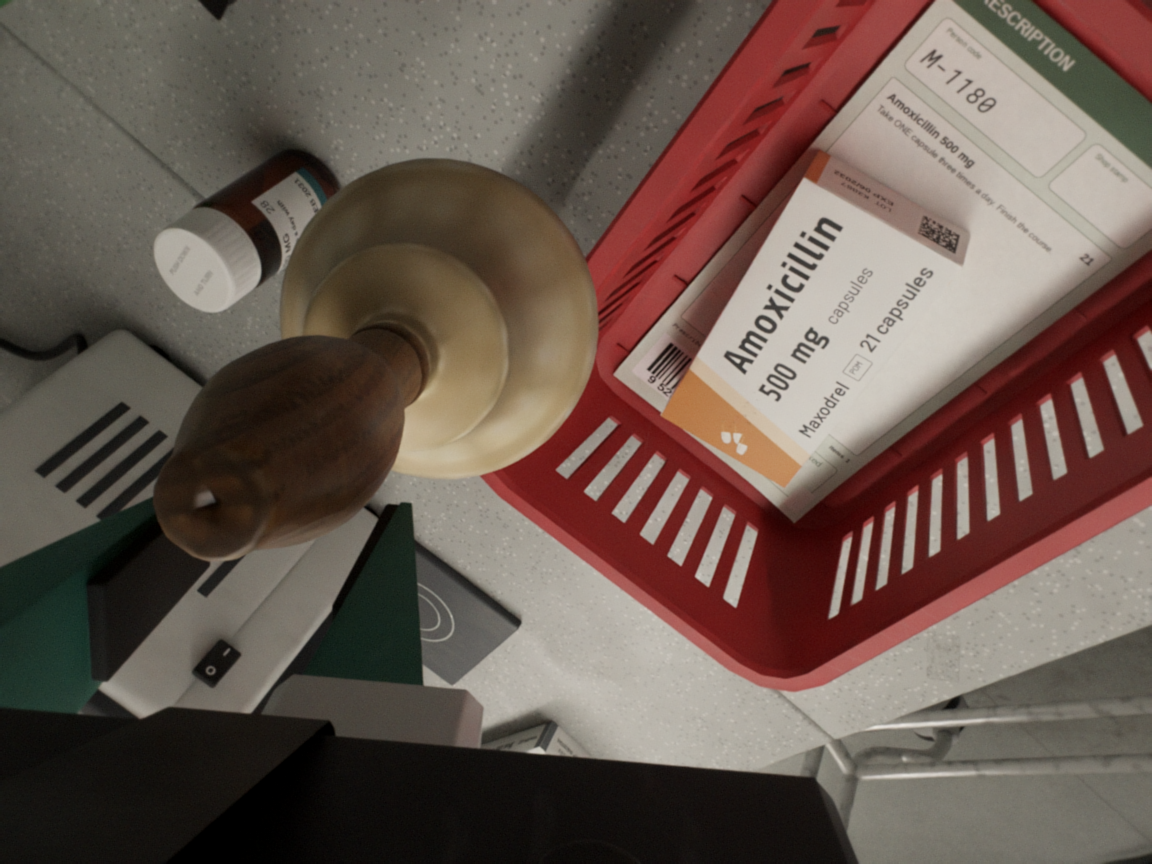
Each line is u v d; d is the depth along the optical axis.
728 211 0.369
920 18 0.305
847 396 0.365
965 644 0.456
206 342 0.540
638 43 0.346
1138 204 0.310
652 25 0.340
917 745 1.899
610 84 0.359
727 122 0.274
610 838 0.056
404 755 0.061
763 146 0.347
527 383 0.235
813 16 0.252
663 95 0.354
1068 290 0.335
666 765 0.063
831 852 0.056
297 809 0.056
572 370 0.250
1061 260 0.329
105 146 0.479
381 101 0.402
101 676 0.108
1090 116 0.300
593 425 0.430
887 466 0.410
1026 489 0.393
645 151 0.370
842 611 0.397
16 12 0.450
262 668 0.480
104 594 0.105
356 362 0.131
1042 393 0.352
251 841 0.053
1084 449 0.319
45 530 0.463
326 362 0.124
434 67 0.383
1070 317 0.343
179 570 0.127
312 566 0.522
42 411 0.493
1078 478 0.313
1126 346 0.325
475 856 0.053
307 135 0.427
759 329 0.362
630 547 0.412
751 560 0.434
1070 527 0.308
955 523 0.360
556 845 0.055
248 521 0.103
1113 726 1.675
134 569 0.112
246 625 0.487
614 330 0.422
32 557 0.105
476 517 0.540
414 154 0.411
